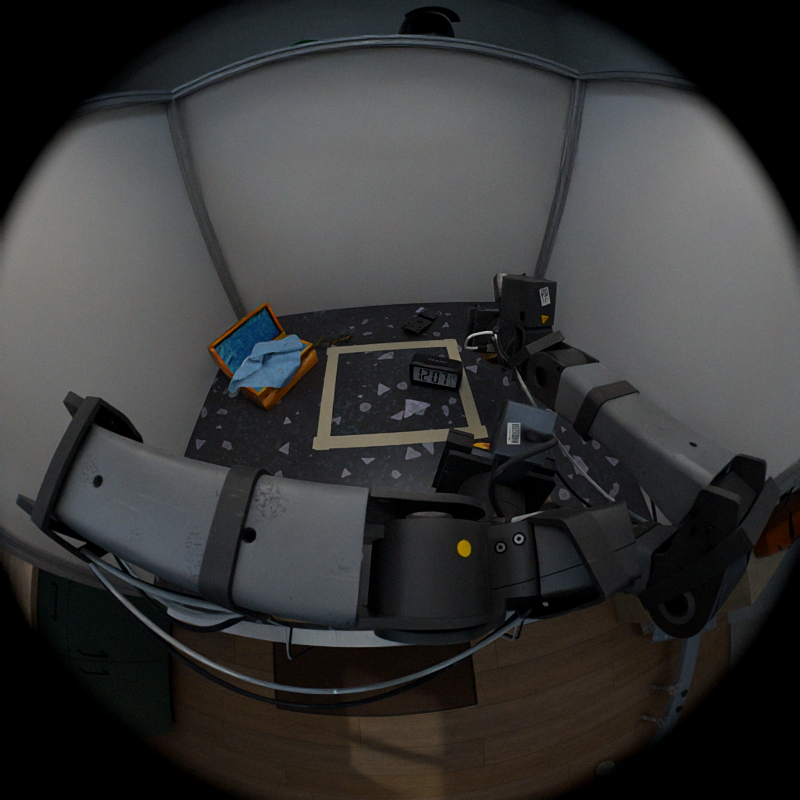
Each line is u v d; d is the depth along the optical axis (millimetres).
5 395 123
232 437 612
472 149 547
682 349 361
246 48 539
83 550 71
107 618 456
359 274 849
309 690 107
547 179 598
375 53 329
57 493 63
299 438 611
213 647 805
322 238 737
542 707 622
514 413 188
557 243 726
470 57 333
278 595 78
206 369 704
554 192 627
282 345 699
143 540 77
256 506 98
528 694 682
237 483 101
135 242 381
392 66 362
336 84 391
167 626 746
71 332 257
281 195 612
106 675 281
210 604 92
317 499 104
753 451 202
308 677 776
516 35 541
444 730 613
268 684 101
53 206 142
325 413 654
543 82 361
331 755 515
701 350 314
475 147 542
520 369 326
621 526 105
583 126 420
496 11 416
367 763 495
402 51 327
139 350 438
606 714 492
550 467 227
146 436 451
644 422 160
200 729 466
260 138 472
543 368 272
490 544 143
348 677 789
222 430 625
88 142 144
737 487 91
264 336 719
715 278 251
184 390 599
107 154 210
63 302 229
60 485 65
